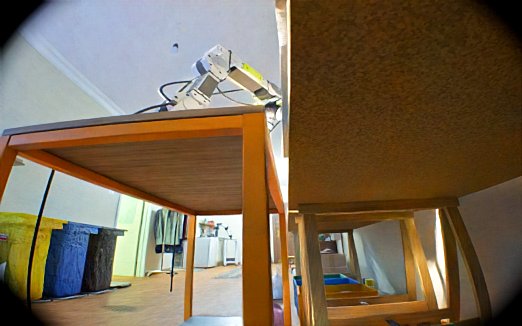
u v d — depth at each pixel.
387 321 0.827
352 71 0.235
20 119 2.037
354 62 0.223
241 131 0.326
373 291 1.279
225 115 0.328
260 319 0.217
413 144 0.413
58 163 0.448
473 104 0.290
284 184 7.979
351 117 0.322
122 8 1.924
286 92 0.335
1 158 0.333
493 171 0.592
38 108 2.239
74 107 2.734
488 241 0.806
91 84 2.892
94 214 2.967
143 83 2.962
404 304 1.014
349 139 0.388
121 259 3.961
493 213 0.787
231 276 4.020
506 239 0.721
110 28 2.123
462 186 0.749
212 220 7.502
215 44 2.417
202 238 5.991
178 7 1.971
